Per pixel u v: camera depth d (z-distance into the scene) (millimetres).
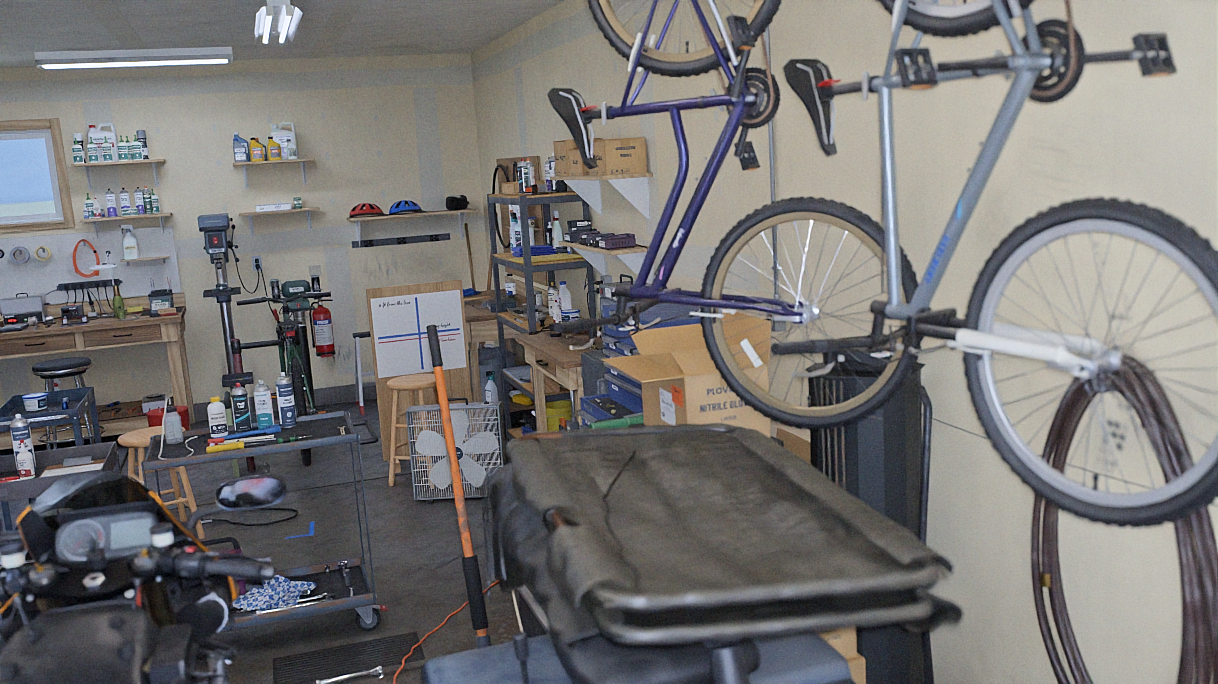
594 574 1792
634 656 2404
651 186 5211
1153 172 2331
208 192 8270
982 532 3047
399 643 4252
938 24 2321
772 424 4249
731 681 2061
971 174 2308
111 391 8249
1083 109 2503
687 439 2807
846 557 1995
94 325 7503
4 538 2538
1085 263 2552
